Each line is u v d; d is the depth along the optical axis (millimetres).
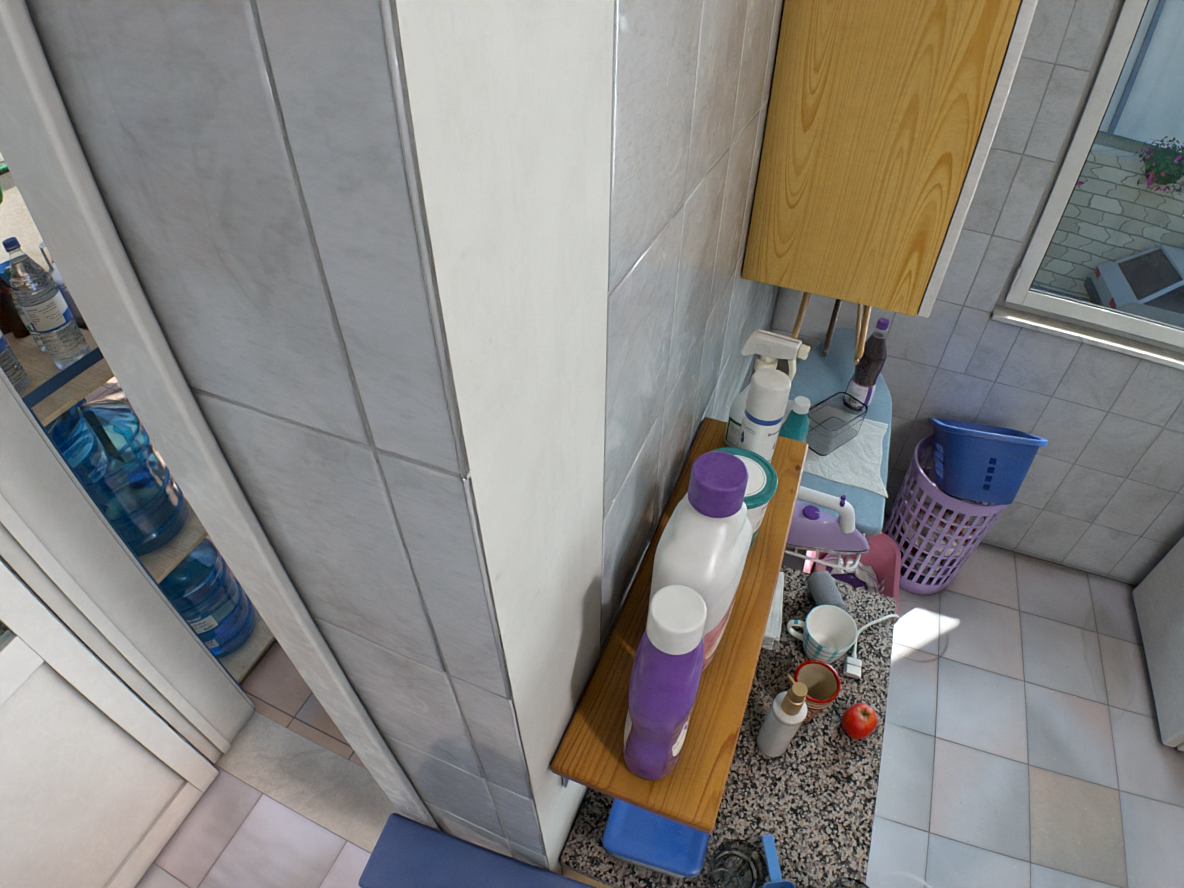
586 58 316
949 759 1898
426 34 199
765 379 858
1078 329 1901
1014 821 1748
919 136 869
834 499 1386
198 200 261
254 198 249
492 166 263
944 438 1959
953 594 2368
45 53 237
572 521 523
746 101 758
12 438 1081
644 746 624
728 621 827
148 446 2879
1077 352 1924
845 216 985
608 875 929
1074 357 1939
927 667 2140
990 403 2159
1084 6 1360
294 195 240
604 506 618
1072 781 1827
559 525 492
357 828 1725
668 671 550
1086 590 2377
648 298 564
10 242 1154
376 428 320
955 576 2431
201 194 258
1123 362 1880
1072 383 1994
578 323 413
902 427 2360
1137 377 1890
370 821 1742
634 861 909
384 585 439
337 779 1825
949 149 864
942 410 2250
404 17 187
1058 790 1809
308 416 337
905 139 879
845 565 2239
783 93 902
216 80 217
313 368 308
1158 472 2056
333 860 1657
